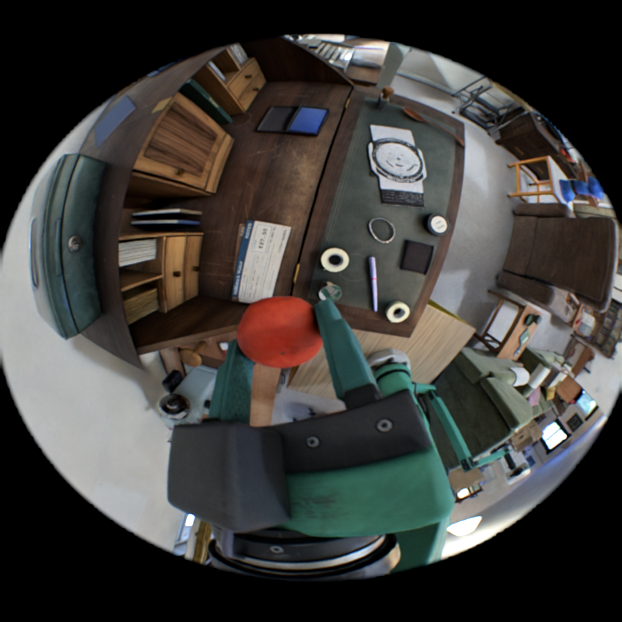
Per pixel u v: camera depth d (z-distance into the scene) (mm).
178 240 302
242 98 173
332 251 382
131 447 304
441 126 220
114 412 291
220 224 376
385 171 309
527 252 750
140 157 110
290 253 404
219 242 394
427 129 235
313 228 380
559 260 462
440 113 192
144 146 100
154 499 236
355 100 210
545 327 1288
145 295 274
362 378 67
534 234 656
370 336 625
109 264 131
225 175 322
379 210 355
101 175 75
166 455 500
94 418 201
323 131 270
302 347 111
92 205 89
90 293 131
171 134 122
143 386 462
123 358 194
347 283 430
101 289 145
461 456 309
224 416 80
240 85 125
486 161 686
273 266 414
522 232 767
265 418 676
